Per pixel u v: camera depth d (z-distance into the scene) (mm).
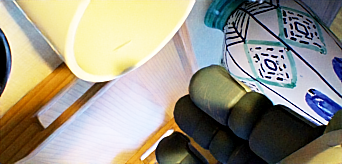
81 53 181
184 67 492
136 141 582
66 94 331
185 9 191
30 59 277
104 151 509
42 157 386
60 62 306
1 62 218
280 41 373
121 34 202
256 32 382
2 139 293
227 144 109
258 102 95
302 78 370
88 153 471
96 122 421
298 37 371
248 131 95
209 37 514
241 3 432
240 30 395
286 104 392
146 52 197
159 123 603
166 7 198
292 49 370
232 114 97
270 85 389
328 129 69
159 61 427
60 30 138
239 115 95
